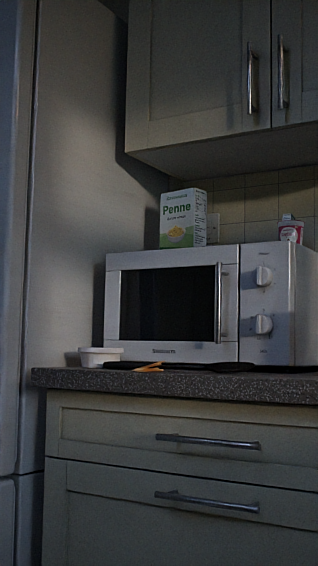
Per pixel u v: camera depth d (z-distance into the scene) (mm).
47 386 1273
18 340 1331
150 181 1807
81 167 1534
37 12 1425
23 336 1354
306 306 1339
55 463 1295
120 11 2068
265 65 1422
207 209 1821
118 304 1466
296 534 1033
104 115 1623
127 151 1599
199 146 1540
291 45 1393
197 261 1369
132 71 1614
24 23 1374
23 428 1335
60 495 1281
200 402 1139
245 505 1033
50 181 1434
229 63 1479
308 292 1354
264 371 1346
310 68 1374
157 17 1600
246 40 1453
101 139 1608
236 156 1613
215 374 1138
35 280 1381
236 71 1468
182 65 1547
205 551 1114
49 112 1438
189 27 1547
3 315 1304
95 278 1568
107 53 1642
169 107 1555
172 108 1550
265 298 1281
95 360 1344
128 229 1702
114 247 1643
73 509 1271
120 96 1689
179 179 1846
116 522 1215
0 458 1277
